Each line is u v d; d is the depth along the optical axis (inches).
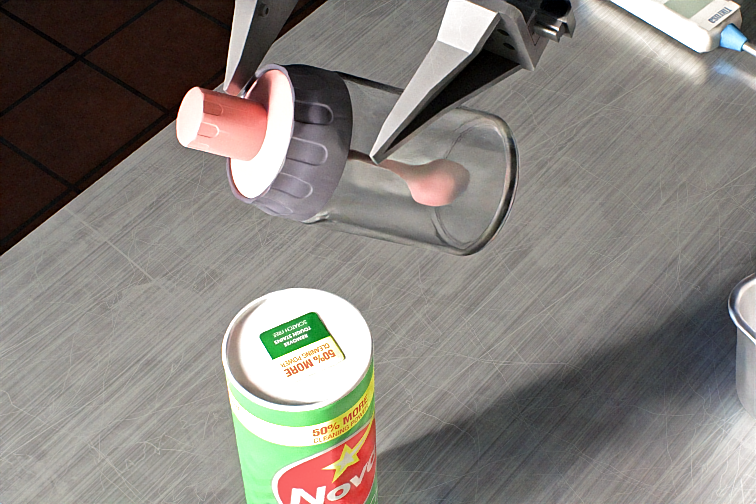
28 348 34.01
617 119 38.54
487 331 34.10
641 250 35.62
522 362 33.51
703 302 34.55
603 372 33.29
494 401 32.83
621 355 33.59
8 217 84.29
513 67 25.26
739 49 39.58
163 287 35.12
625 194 36.81
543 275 35.16
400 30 40.96
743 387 31.88
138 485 31.58
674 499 31.13
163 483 31.60
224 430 32.46
